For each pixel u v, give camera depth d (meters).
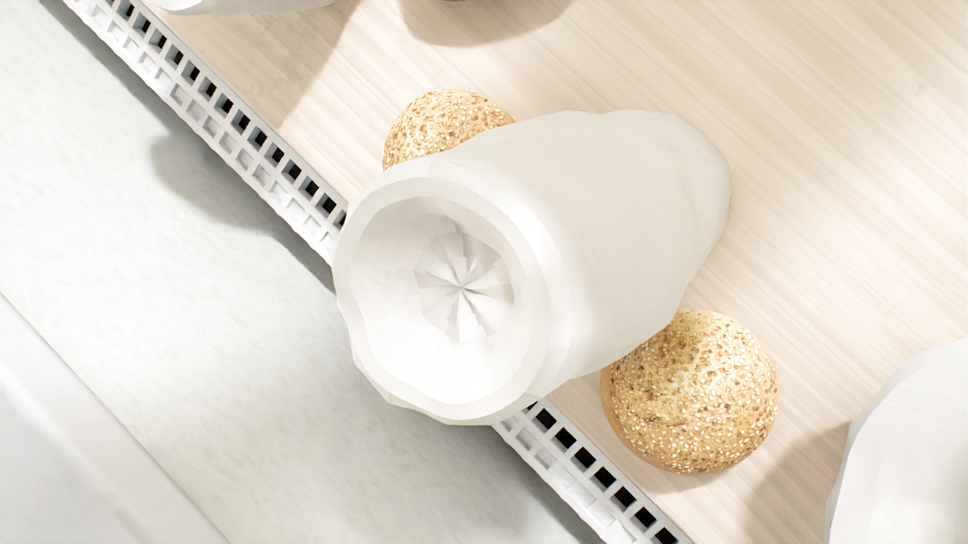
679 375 0.388
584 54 0.412
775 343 0.404
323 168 0.484
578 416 0.453
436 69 0.444
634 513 0.492
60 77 0.580
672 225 0.295
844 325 0.390
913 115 0.362
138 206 0.535
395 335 0.271
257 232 0.580
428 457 0.521
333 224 0.534
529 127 0.294
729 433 0.388
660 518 0.486
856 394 0.395
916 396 0.314
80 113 0.566
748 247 0.400
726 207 0.390
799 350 0.400
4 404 0.370
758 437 0.395
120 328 0.462
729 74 0.387
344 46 0.463
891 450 0.322
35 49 0.586
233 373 0.483
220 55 0.496
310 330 0.542
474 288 0.264
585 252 0.250
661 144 0.322
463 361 0.265
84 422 0.375
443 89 0.430
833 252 0.386
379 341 0.270
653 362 0.393
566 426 0.497
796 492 0.415
